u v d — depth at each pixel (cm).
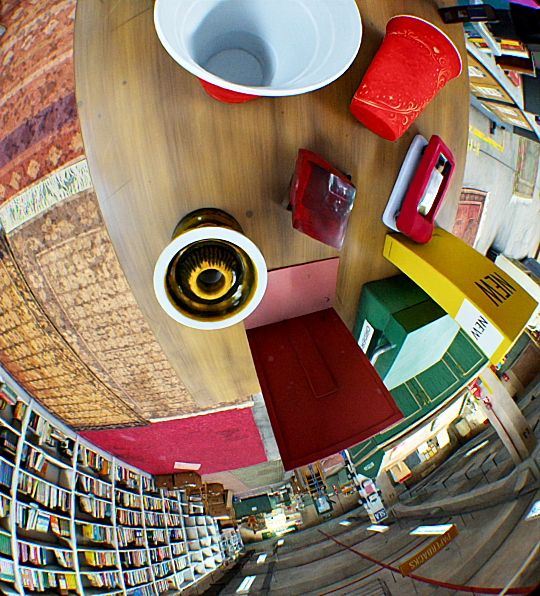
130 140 12.7
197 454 250.1
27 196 53.7
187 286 15.3
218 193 17.4
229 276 15.2
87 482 145.0
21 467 75.2
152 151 13.8
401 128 12.5
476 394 234.9
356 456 172.0
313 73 6.4
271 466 391.5
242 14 6.2
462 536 124.2
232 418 200.7
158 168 14.7
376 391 19.0
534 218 191.7
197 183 16.4
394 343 23.3
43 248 69.7
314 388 20.1
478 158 101.0
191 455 249.1
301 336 25.4
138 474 256.9
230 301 17.5
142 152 13.6
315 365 22.2
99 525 116.0
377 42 10.8
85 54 6.4
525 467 101.3
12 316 77.4
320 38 5.9
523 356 379.0
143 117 12.0
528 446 114.0
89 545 90.3
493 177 114.9
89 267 84.5
